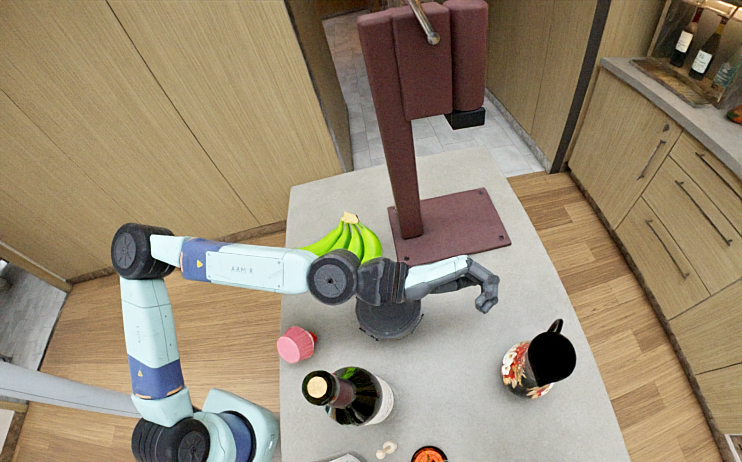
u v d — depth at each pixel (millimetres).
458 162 776
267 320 1590
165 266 433
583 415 373
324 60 1775
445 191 720
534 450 361
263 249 398
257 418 575
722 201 694
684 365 966
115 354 1578
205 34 901
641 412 932
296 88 1189
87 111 978
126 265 374
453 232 629
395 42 296
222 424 484
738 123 699
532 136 1971
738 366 644
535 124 1877
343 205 751
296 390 490
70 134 1032
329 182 816
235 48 981
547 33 1374
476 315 522
